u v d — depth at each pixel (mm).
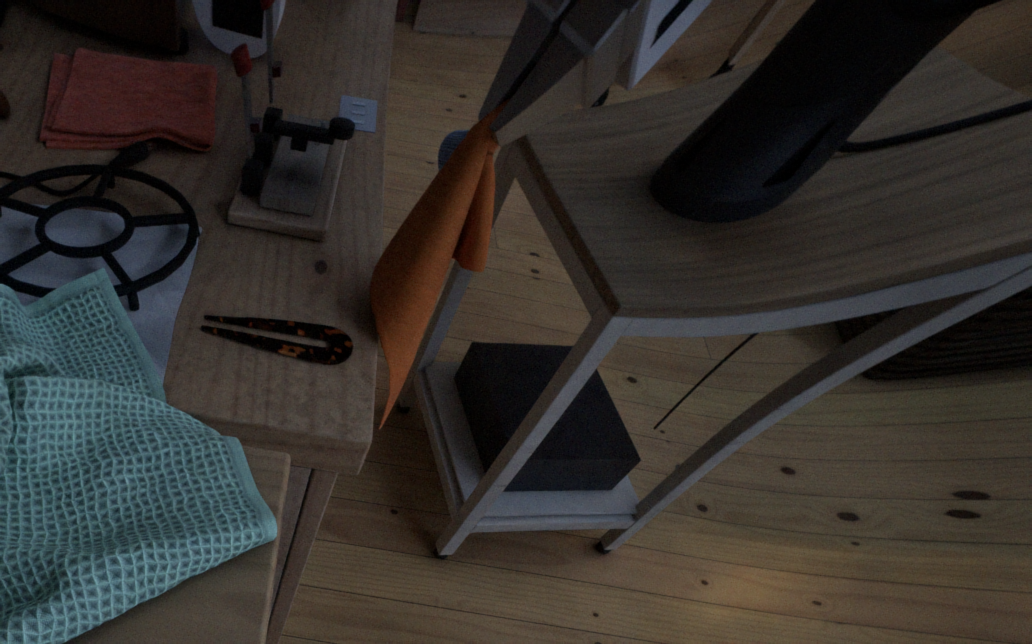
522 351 1205
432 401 1278
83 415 319
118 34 614
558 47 320
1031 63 2117
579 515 1164
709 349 1659
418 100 2232
